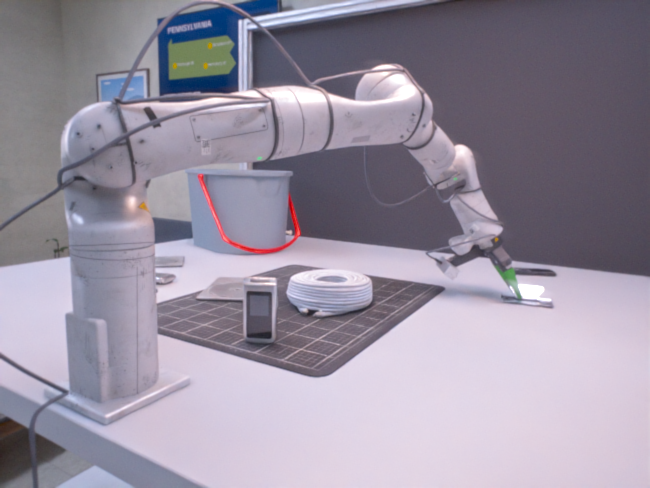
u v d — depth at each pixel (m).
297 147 0.618
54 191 0.542
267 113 0.575
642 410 0.564
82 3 3.256
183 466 0.437
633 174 1.302
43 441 2.025
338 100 0.630
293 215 1.627
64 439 0.544
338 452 0.465
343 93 1.729
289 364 0.663
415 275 1.257
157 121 0.486
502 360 0.703
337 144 0.663
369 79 0.715
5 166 3.169
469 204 0.982
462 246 0.989
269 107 0.578
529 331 0.835
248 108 0.565
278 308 0.923
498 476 0.435
